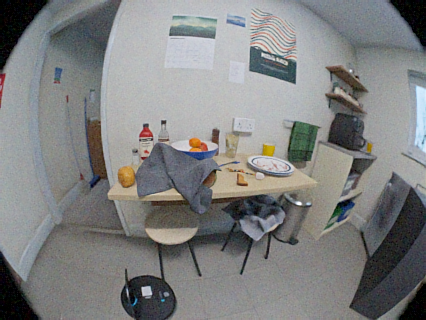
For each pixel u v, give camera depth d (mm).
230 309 596
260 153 1071
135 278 647
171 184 505
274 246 1111
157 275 775
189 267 889
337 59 917
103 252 806
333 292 560
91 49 1132
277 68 864
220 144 980
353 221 1250
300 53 845
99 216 1170
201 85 813
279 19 698
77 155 1410
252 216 753
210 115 896
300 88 959
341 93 914
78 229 903
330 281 664
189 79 783
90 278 541
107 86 656
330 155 1051
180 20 603
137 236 1077
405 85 384
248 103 921
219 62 780
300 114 1041
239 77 841
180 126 876
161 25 591
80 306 287
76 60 917
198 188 462
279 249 1074
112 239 963
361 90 1003
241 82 856
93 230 974
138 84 715
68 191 1171
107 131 759
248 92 893
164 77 742
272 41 774
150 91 752
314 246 1055
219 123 927
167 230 681
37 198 593
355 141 880
